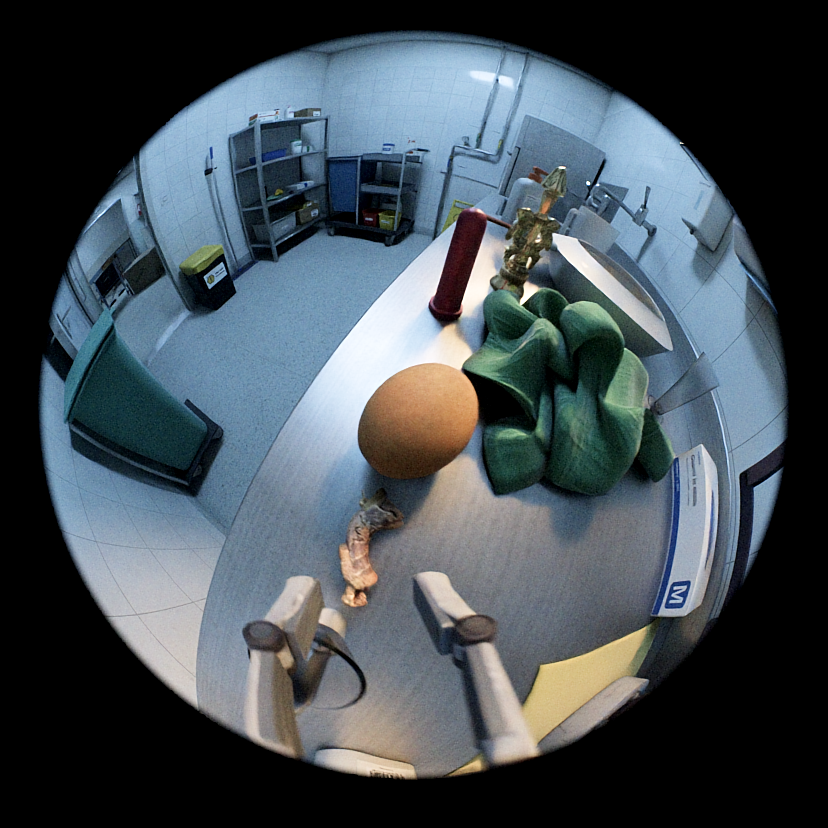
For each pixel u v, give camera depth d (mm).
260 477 129
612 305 218
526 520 140
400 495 140
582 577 119
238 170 820
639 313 207
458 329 213
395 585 112
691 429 220
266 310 1373
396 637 94
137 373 367
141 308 1284
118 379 283
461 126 948
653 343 217
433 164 1417
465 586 116
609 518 144
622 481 163
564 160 677
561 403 143
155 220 451
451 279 180
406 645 91
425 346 197
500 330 195
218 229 1108
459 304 206
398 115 937
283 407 1078
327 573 110
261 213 1431
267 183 1214
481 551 128
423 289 237
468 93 563
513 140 923
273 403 1078
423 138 1164
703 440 180
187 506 616
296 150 967
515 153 802
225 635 64
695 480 127
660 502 155
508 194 1119
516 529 137
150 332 1153
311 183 1449
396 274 1710
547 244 201
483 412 175
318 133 1129
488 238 355
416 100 740
